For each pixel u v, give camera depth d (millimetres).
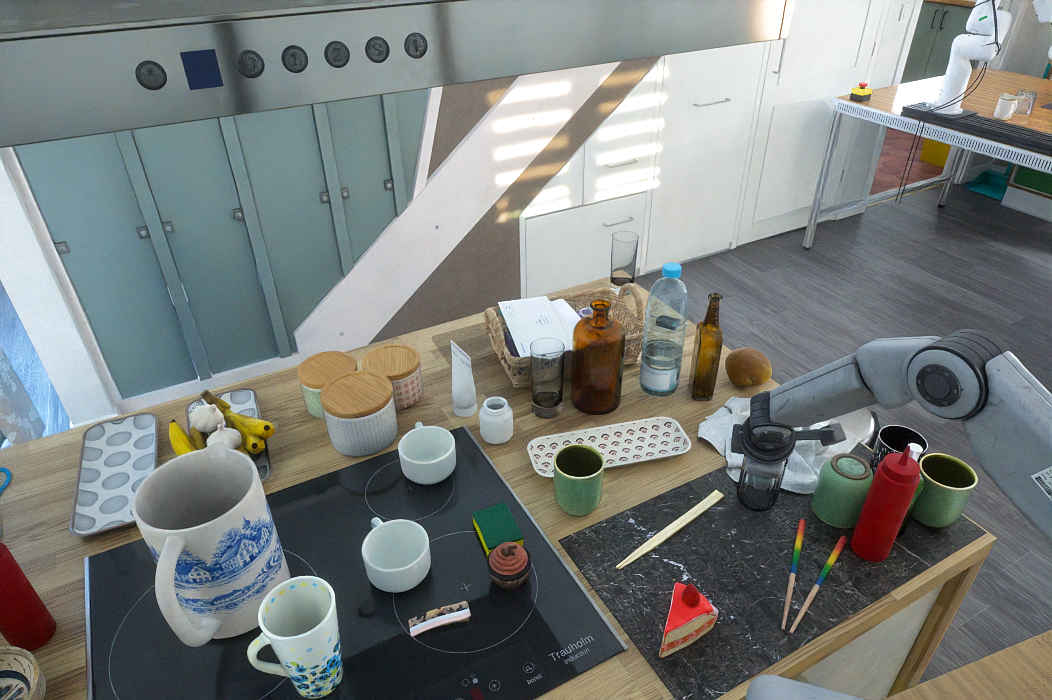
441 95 2735
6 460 1259
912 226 4190
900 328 3253
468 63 511
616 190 3348
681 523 1107
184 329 2666
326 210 2721
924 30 6006
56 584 1035
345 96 481
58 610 998
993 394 566
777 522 1115
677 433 1280
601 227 3417
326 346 3002
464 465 1229
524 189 3100
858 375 678
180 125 2334
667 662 918
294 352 2966
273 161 2535
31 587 927
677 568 1043
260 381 1450
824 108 3762
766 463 896
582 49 550
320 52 459
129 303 2536
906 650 1242
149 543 853
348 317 2984
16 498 1181
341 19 456
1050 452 541
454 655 929
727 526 1109
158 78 422
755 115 3545
